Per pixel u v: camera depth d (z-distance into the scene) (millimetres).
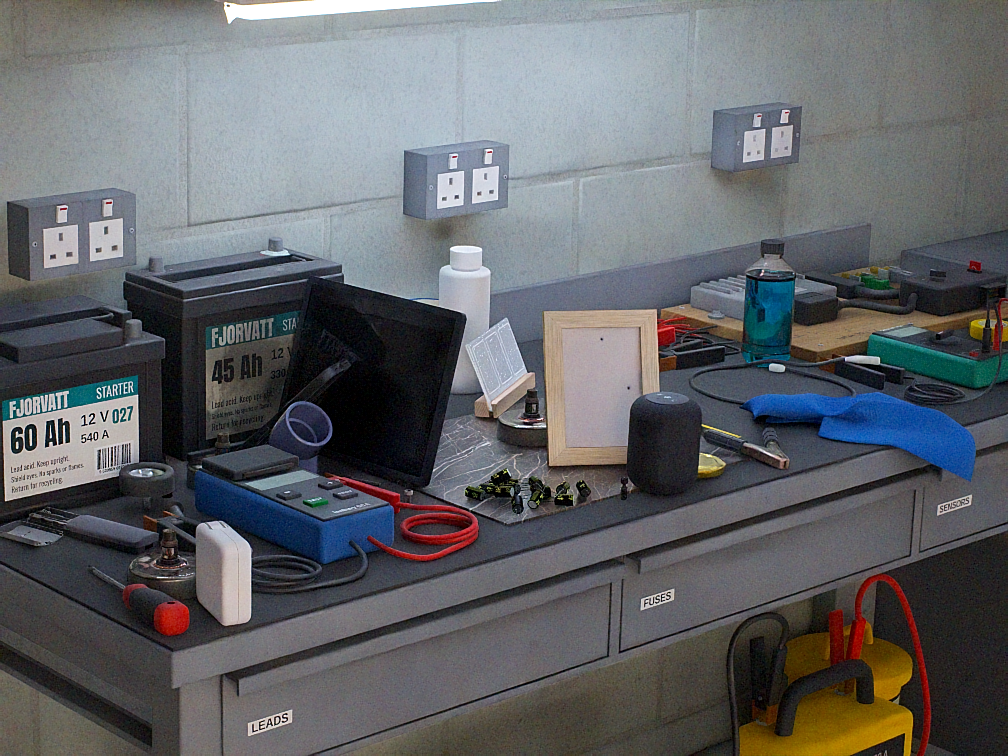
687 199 3571
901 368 3222
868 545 3017
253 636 2314
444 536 2539
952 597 3989
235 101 2969
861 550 3010
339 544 2486
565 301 3418
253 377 2848
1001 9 3998
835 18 3713
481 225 3298
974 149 4030
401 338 2766
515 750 3577
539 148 3341
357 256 3158
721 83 3567
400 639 2461
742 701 3926
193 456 2803
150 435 2698
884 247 3921
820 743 3313
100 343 2621
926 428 3010
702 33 3515
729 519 2768
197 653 2271
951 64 3938
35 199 2792
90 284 2882
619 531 2642
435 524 2618
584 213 3429
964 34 3944
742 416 3057
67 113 2809
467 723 3494
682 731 3837
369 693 2481
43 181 2806
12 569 2454
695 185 3576
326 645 2416
